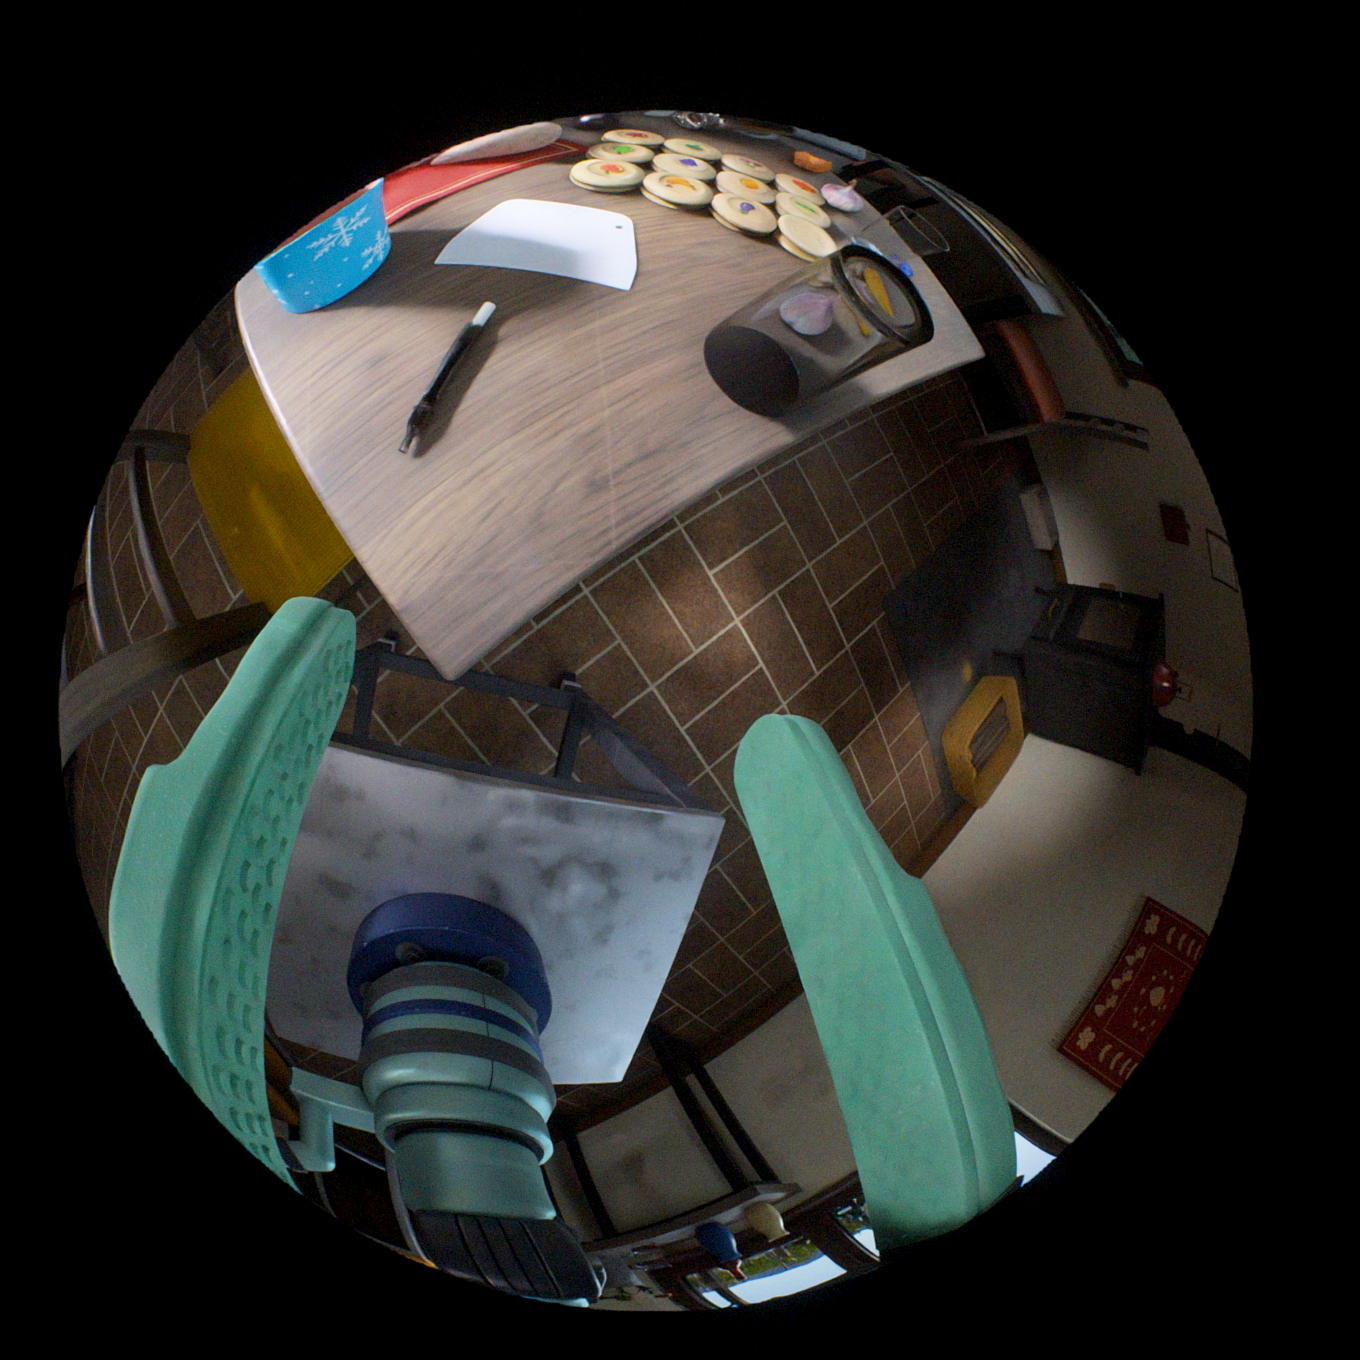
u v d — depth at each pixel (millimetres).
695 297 258
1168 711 1103
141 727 640
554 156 159
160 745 682
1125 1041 431
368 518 231
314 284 128
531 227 196
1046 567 1689
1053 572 1729
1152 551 1030
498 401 240
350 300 172
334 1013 312
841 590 1254
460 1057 202
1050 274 427
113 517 407
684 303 257
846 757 1393
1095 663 1103
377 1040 198
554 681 1045
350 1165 997
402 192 124
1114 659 1039
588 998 401
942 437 1290
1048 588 1723
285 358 168
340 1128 1067
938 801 1645
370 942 272
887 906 53
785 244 256
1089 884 1032
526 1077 219
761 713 1246
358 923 309
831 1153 889
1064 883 1124
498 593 271
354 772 289
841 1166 823
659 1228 635
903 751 1490
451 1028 222
